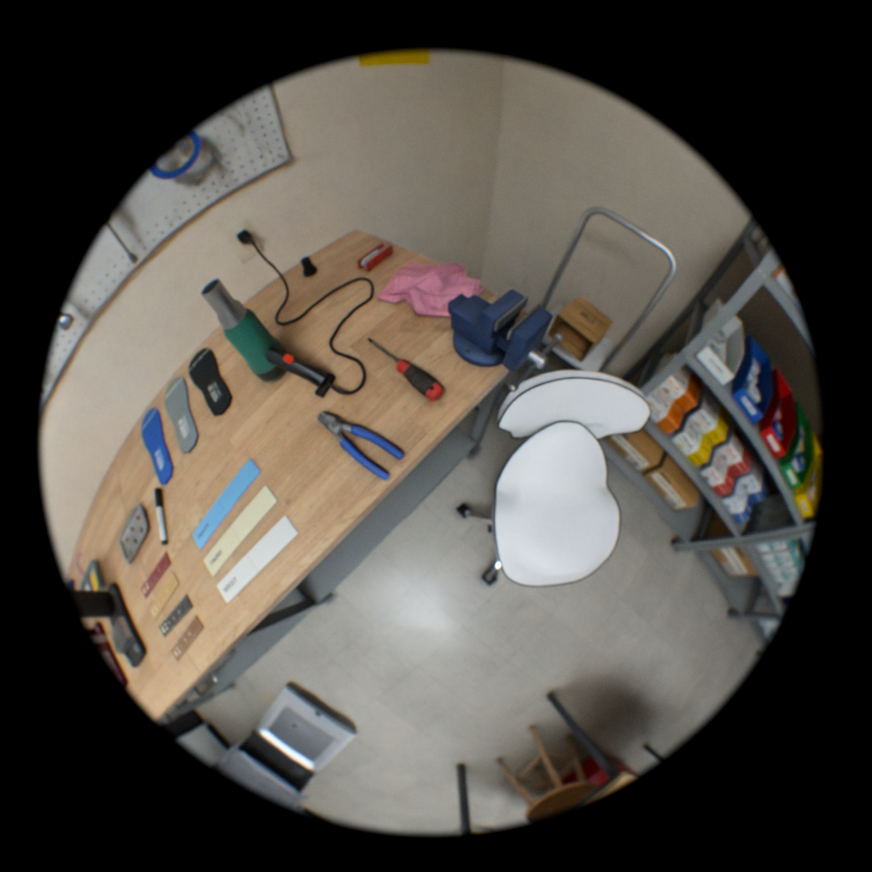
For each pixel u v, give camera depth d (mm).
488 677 1006
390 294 568
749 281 263
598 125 404
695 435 755
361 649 1073
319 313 574
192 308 498
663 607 1035
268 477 447
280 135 305
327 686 992
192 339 555
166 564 381
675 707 740
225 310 334
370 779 745
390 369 510
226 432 481
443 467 1163
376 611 1141
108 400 398
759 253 252
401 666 1042
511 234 1131
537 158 689
